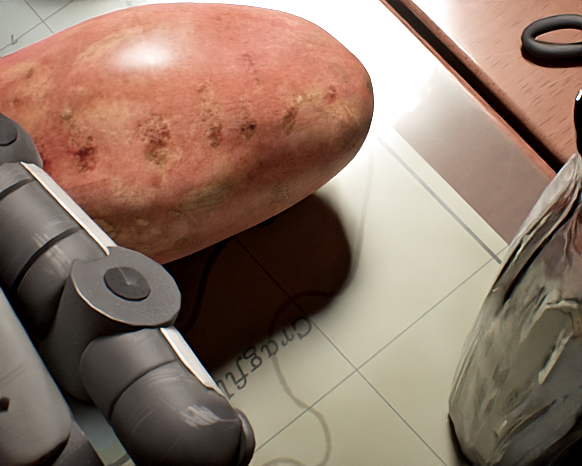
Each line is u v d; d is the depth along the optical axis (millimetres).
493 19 583
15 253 303
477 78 573
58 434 293
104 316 291
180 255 488
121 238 464
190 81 459
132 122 454
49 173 456
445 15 582
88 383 294
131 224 461
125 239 464
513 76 571
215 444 281
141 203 458
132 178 456
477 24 581
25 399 289
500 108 571
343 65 488
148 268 308
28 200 309
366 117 494
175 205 462
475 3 586
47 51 466
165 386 284
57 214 308
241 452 289
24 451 289
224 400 290
